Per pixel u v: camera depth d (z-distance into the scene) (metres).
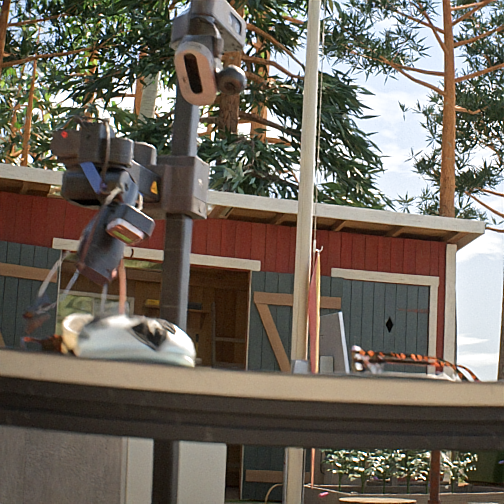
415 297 9.893
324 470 7.562
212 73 1.801
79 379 0.817
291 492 6.225
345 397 0.881
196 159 1.881
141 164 1.894
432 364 1.355
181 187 1.860
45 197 8.935
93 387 0.828
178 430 0.841
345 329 9.581
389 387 0.895
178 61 1.782
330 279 9.519
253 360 9.174
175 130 1.919
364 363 1.314
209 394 0.857
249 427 0.861
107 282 1.476
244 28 1.972
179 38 1.939
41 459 2.960
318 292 6.555
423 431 0.914
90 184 1.543
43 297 1.383
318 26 7.057
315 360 6.425
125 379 0.828
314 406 0.881
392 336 9.719
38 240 8.824
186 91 1.824
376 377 0.931
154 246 9.169
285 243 9.590
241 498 8.845
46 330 8.612
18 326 8.508
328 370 7.750
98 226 1.498
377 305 9.744
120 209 1.456
